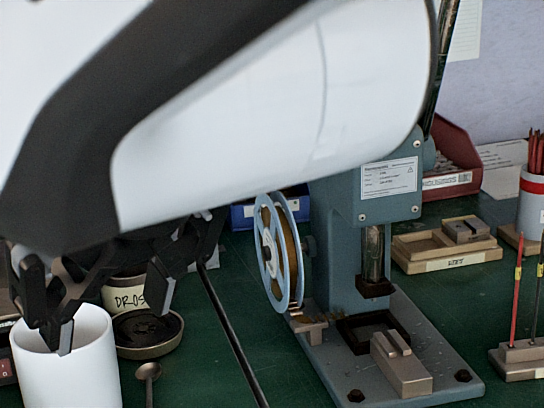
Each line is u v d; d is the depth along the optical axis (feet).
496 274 3.199
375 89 0.956
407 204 2.496
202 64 0.611
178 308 3.180
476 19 4.092
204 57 0.599
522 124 4.376
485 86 4.250
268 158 0.939
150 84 0.637
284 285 2.777
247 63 0.636
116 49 0.633
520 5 4.104
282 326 3.007
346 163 1.038
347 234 2.750
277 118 0.908
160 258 1.697
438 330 2.899
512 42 4.177
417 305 3.053
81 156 0.760
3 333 2.694
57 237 0.870
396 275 3.257
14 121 0.783
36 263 1.515
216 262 3.422
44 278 1.559
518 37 4.172
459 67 4.182
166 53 0.604
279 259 2.817
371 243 2.624
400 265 3.298
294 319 2.948
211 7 0.553
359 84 0.941
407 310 2.935
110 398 2.553
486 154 4.249
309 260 3.426
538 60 4.242
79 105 0.701
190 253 1.813
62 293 3.361
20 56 0.747
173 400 2.679
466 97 4.256
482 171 3.787
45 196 0.817
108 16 0.639
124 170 0.825
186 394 2.701
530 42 4.194
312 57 0.907
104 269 1.615
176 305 3.201
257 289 3.255
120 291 3.057
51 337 1.742
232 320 3.072
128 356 2.878
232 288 3.278
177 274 1.808
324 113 0.938
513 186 3.881
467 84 4.228
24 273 1.517
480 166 3.788
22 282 1.550
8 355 2.735
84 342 2.712
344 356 2.724
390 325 2.827
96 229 0.886
